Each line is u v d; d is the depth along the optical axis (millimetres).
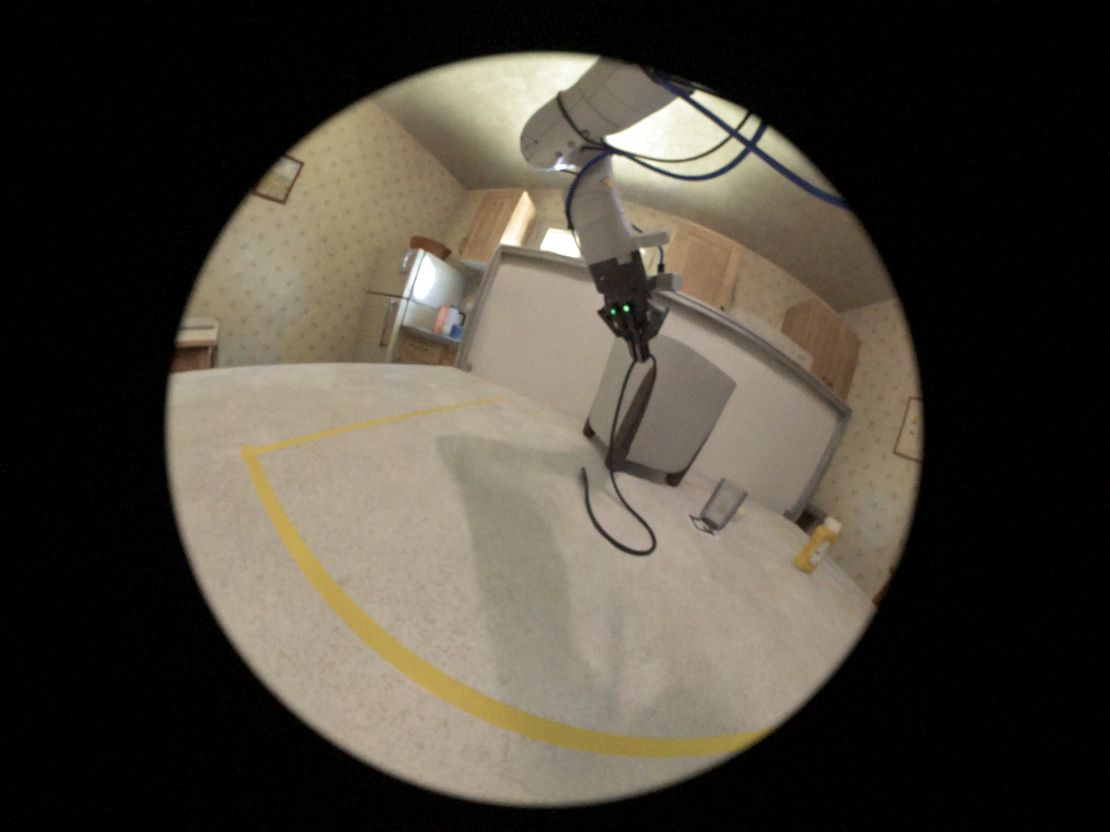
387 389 431
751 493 731
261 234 403
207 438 85
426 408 421
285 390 240
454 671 80
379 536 143
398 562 132
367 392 375
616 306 285
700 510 434
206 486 62
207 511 52
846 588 208
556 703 76
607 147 119
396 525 161
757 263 1002
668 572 219
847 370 698
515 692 79
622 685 92
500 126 681
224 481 79
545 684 87
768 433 669
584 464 455
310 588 78
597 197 169
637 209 1186
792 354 772
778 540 404
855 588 205
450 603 122
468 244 1306
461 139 800
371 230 1049
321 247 806
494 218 1208
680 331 711
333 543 115
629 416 439
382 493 185
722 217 881
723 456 749
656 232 176
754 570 254
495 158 1012
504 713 65
